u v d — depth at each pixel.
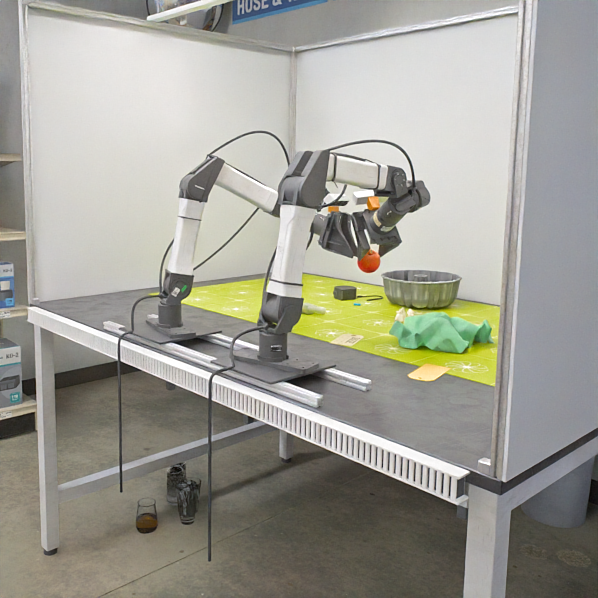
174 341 1.651
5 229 3.404
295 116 2.895
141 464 2.513
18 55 3.669
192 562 2.271
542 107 0.915
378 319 2.011
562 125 0.961
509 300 0.938
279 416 1.277
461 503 1.034
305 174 1.406
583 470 2.478
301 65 2.849
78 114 2.254
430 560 2.296
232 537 2.428
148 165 2.457
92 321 1.955
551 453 1.058
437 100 2.368
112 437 3.321
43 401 2.222
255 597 2.088
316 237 2.863
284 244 1.430
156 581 2.164
